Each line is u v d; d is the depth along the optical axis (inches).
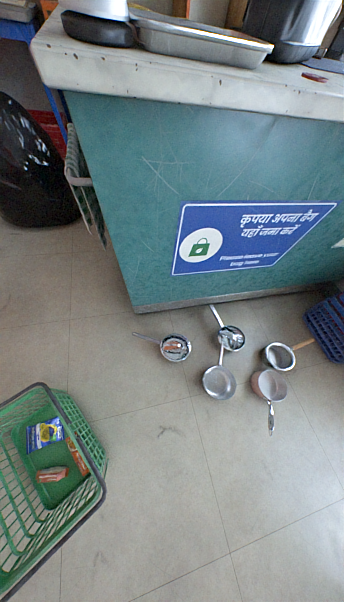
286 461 29.10
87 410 29.06
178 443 28.45
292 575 23.15
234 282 31.43
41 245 44.65
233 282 31.34
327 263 32.00
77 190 17.38
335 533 25.62
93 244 47.04
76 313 37.01
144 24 7.18
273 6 9.94
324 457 30.04
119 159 10.70
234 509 25.52
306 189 15.63
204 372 34.42
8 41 39.97
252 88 8.33
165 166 11.58
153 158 11.01
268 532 24.81
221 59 8.68
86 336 34.94
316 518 26.16
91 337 34.97
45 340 33.59
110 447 27.14
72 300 38.34
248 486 26.95
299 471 28.66
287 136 11.39
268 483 27.43
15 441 25.46
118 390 31.05
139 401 30.63
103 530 22.99
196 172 12.34
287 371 36.65
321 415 33.28
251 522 25.08
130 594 20.84
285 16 10.06
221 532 24.24
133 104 8.69
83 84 7.22
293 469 28.69
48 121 49.96
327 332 37.67
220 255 22.53
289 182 14.61
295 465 28.99
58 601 20.01
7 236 44.69
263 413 32.19
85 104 8.37
